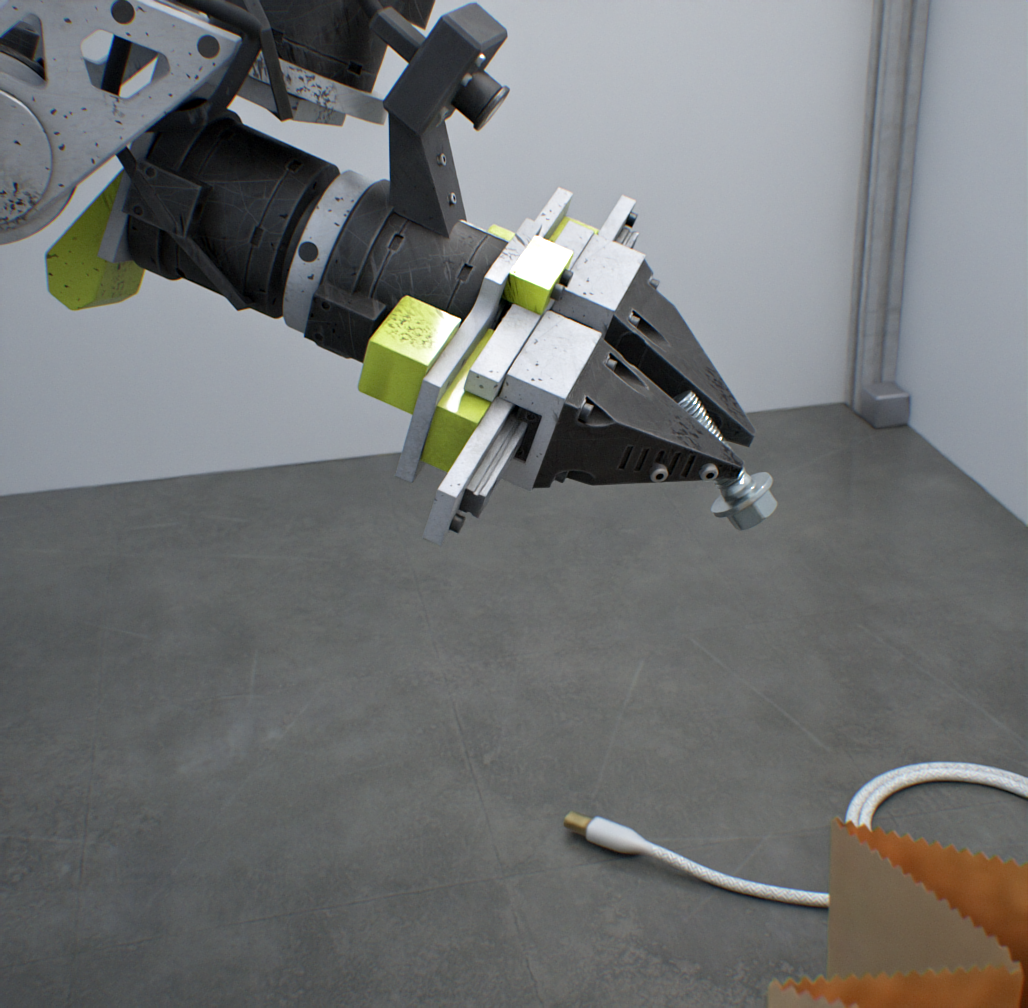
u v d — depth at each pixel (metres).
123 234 0.517
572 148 1.132
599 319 0.523
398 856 0.754
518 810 0.783
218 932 0.711
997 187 1.045
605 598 0.980
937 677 0.885
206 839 0.772
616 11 1.099
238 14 0.457
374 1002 0.667
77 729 0.866
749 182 1.171
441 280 0.502
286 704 0.880
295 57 0.495
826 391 1.259
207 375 1.146
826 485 1.123
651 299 0.540
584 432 0.487
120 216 0.514
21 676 0.920
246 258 0.511
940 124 1.115
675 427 0.505
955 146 1.096
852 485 1.121
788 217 1.190
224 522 1.099
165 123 0.491
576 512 1.095
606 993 0.667
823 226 1.199
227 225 0.508
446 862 0.749
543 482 0.499
